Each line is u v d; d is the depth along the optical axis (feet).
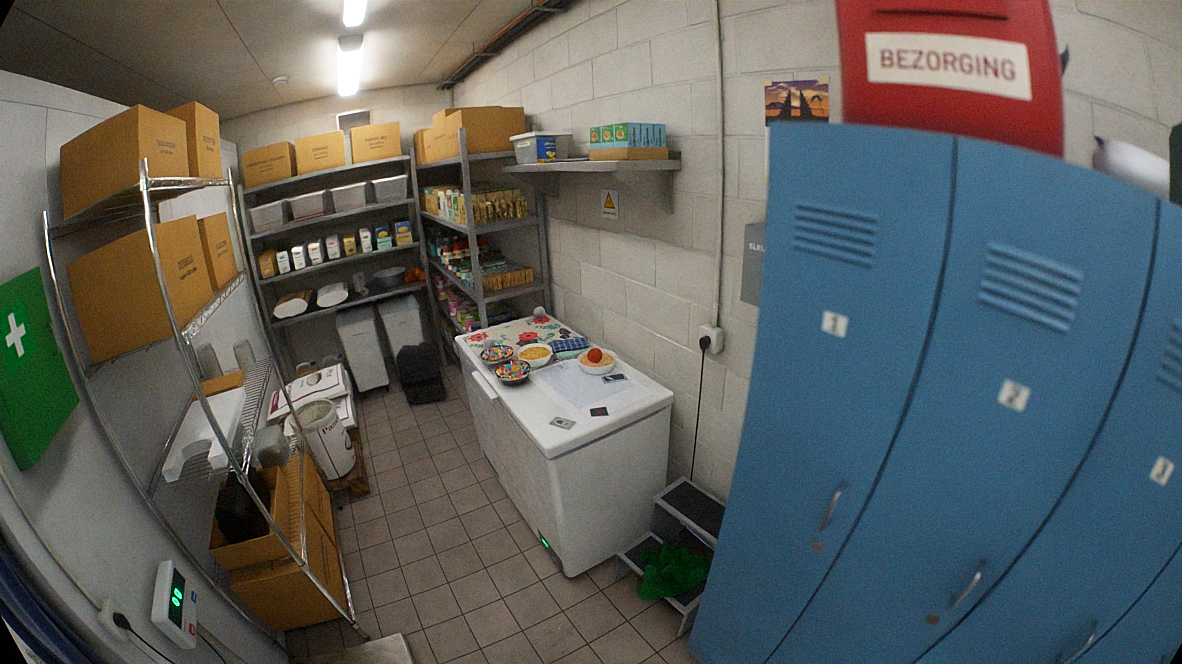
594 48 5.135
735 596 2.999
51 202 1.038
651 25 4.148
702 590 4.425
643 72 4.529
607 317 6.737
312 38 4.706
